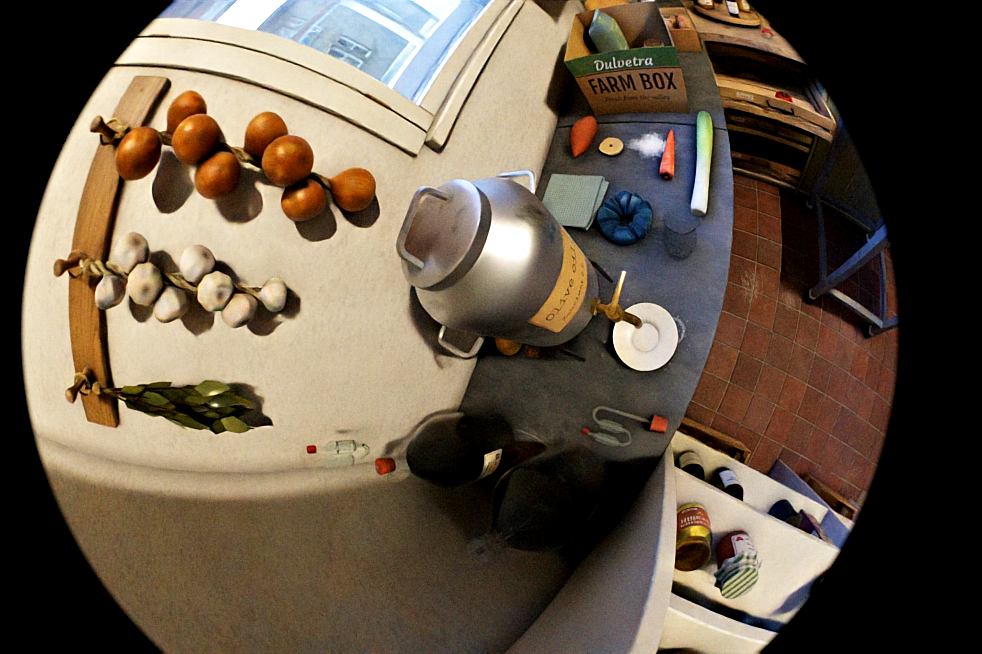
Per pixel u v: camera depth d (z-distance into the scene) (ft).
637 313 1.280
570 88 1.714
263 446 1.157
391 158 1.143
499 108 1.416
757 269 2.063
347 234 1.165
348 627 0.519
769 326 1.901
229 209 0.730
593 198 1.543
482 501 1.735
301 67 0.588
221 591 0.345
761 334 2.009
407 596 0.800
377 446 1.784
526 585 0.998
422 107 1.074
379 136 1.039
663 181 1.185
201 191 0.499
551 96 1.678
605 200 1.510
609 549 0.797
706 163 0.870
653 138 1.194
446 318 0.772
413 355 1.732
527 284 0.640
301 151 0.630
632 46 1.029
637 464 1.161
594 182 1.536
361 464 1.708
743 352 2.234
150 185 0.390
